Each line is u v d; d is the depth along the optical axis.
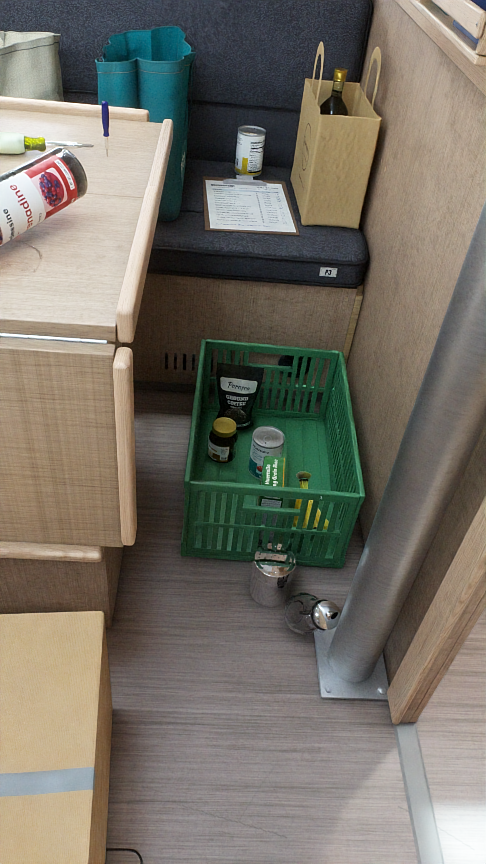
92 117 1.284
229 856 1.006
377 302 1.491
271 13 1.689
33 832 0.742
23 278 0.821
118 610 1.301
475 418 0.789
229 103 1.827
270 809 1.059
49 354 0.759
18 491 0.915
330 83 1.676
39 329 0.764
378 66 1.498
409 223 1.288
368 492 1.469
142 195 1.034
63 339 0.770
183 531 1.353
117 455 0.849
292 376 1.667
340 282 1.583
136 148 1.181
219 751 1.119
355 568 1.427
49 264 0.852
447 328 0.745
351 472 1.368
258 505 1.380
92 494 0.920
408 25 1.379
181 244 1.523
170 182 1.510
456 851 1.038
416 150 1.272
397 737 1.161
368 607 1.069
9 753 0.804
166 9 1.679
